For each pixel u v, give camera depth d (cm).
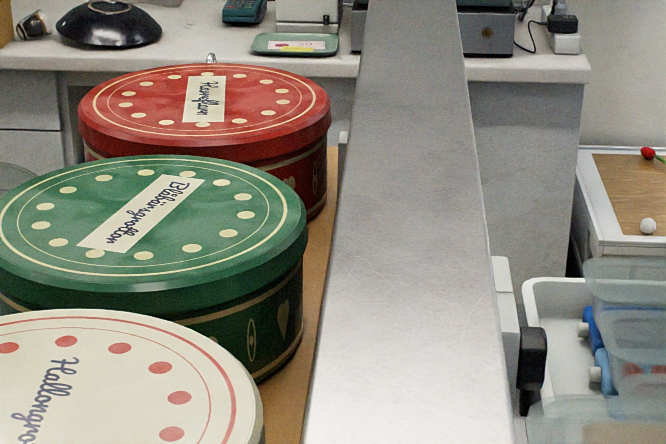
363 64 84.6
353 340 47.9
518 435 79.9
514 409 122.5
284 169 76.5
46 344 49.9
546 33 260.7
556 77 239.8
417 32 93.0
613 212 266.1
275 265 58.9
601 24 294.6
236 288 57.1
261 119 77.0
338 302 50.9
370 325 49.0
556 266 262.7
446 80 81.1
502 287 91.5
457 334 48.4
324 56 245.2
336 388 44.5
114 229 60.8
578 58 244.6
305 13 257.9
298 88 83.2
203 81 84.7
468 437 41.6
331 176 88.2
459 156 67.5
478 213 59.9
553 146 250.5
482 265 54.3
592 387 125.8
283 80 85.0
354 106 75.9
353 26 243.0
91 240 59.5
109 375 47.6
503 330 85.3
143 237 59.9
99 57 245.1
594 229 256.3
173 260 57.4
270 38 255.8
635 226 258.8
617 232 256.0
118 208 63.3
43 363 48.4
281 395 60.2
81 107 79.3
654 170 290.1
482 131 250.2
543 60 243.1
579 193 279.3
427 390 44.4
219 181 67.0
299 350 64.4
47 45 252.1
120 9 254.8
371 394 44.1
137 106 79.4
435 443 41.2
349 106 250.0
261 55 245.6
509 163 252.9
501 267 94.8
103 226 61.1
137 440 43.4
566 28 246.2
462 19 240.8
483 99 247.2
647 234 254.9
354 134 70.8
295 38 255.7
